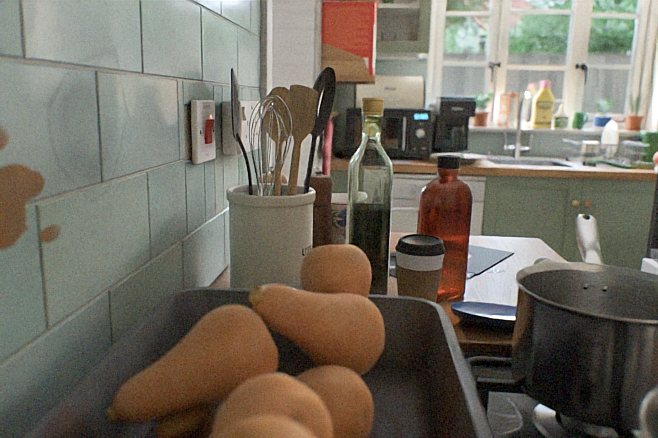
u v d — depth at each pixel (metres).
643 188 2.612
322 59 2.196
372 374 0.522
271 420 0.250
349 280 0.490
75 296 0.469
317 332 0.423
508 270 0.981
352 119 2.850
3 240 0.373
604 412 0.441
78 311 0.477
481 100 3.191
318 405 0.312
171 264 0.691
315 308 0.424
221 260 0.919
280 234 0.740
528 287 0.552
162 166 0.653
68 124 0.448
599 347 0.434
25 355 0.403
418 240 0.743
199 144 0.751
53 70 0.424
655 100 3.144
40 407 0.424
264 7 1.137
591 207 2.659
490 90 3.317
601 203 2.651
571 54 3.213
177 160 0.699
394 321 0.546
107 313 0.528
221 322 0.384
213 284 0.871
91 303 0.498
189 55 0.726
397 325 0.546
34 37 0.399
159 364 0.385
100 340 0.516
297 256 0.760
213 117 0.810
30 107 0.398
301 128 0.709
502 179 2.664
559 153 3.189
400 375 0.522
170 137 0.670
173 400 0.378
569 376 0.451
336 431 0.363
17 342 0.393
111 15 0.512
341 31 2.186
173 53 0.669
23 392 0.403
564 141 3.173
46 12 0.412
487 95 3.133
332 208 0.949
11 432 0.390
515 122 3.198
